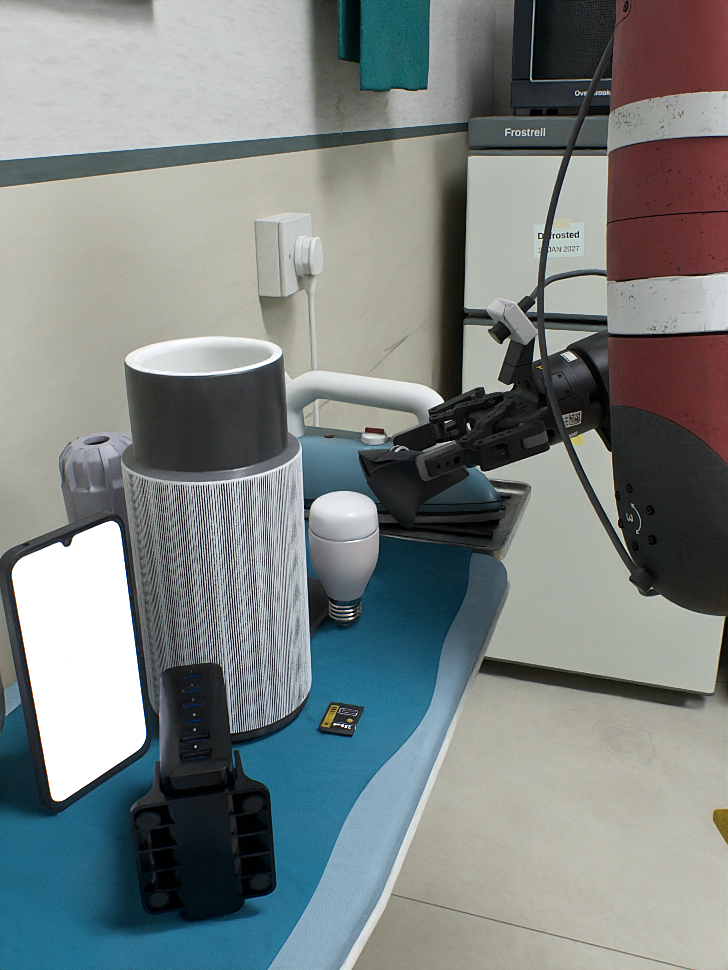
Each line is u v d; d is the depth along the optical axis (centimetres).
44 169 70.2
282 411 55.2
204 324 96.6
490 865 158.0
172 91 86.0
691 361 50.9
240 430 52.6
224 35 94.1
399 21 120.5
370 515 68.4
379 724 61.3
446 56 175.2
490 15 206.5
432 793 174.8
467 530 91.3
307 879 49.1
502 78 215.8
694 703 199.8
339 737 60.1
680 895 151.4
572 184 165.2
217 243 97.4
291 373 120.1
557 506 188.0
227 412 51.9
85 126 74.4
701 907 149.1
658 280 51.1
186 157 89.6
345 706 62.8
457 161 192.0
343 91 126.9
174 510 53.1
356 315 141.9
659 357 51.9
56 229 72.3
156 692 59.7
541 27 170.5
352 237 136.5
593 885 153.6
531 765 181.8
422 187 169.1
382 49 115.6
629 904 149.9
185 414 51.6
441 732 61.6
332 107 123.7
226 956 44.6
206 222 94.7
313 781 56.2
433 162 174.4
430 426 82.7
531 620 199.3
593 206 165.4
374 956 141.4
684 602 56.4
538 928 145.8
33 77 68.0
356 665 67.9
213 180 95.1
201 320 95.9
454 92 183.7
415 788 56.2
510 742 188.4
